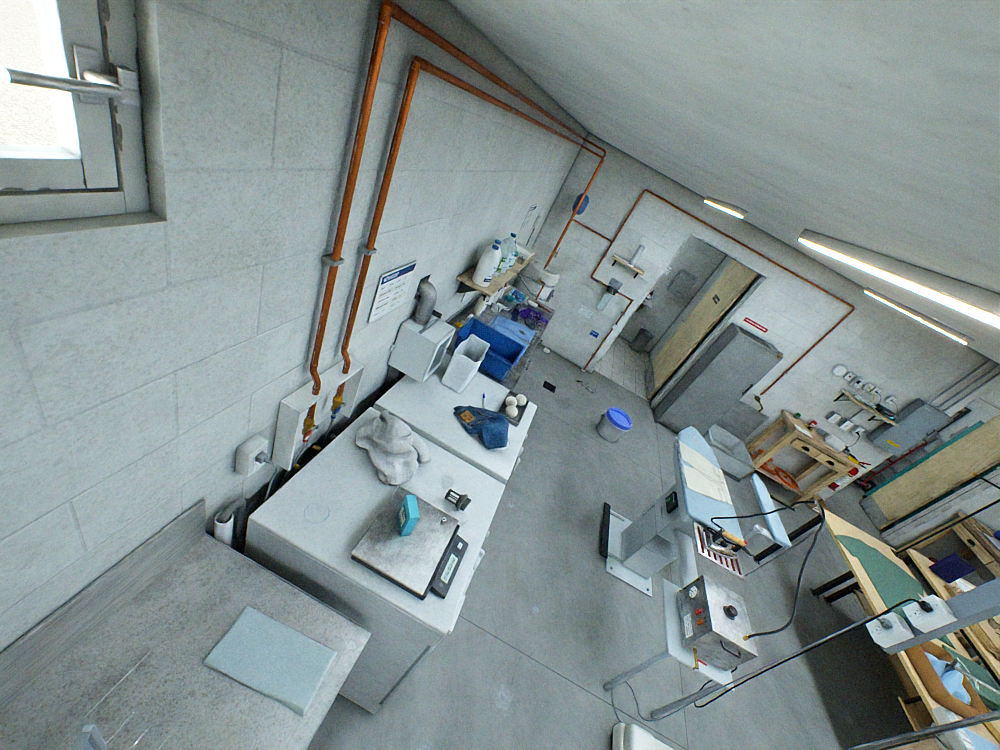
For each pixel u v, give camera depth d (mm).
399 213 1291
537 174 2917
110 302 601
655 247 4418
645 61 527
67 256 520
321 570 1265
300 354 1190
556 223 4596
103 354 634
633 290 4700
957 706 2139
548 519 3049
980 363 4064
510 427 2144
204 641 1036
